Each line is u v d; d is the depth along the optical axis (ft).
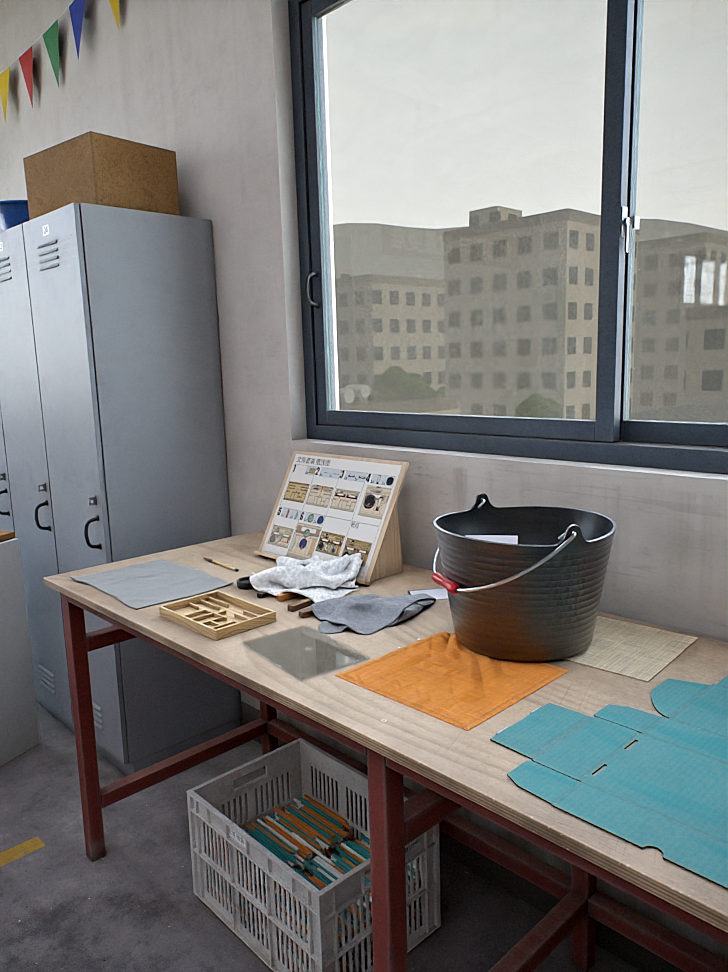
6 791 7.814
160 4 8.012
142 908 6.070
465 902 6.026
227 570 6.356
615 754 3.248
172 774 7.137
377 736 3.474
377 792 3.633
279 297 7.241
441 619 5.008
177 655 4.953
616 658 4.276
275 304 7.301
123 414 7.386
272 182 7.079
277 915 5.350
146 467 7.617
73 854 6.769
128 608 5.429
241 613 5.206
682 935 5.059
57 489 8.101
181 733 8.237
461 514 4.932
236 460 8.173
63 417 7.714
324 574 5.642
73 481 7.757
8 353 8.595
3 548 8.190
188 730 8.297
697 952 4.744
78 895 6.246
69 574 6.379
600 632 4.682
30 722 8.641
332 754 7.203
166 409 7.709
